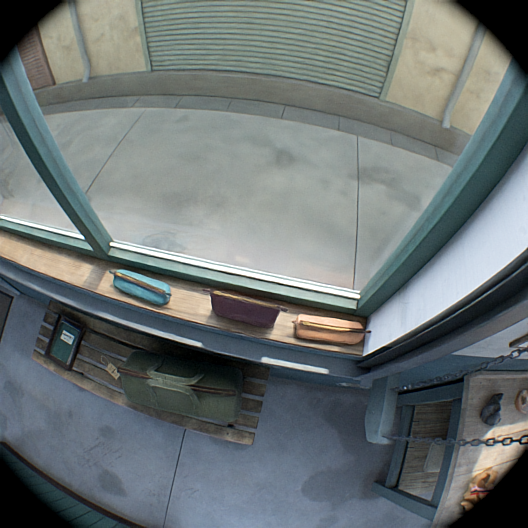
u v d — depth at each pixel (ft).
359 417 5.234
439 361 2.579
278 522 4.099
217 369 3.745
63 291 3.186
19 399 4.787
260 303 2.574
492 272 1.078
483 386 2.858
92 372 4.091
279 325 2.905
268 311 2.637
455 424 3.035
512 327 1.516
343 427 5.143
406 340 2.102
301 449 4.934
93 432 4.774
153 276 3.094
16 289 5.691
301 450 4.923
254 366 4.327
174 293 3.017
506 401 2.702
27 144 1.513
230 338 3.056
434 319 1.640
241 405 4.039
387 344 2.277
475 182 1.126
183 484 4.457
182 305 2.962
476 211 1.284
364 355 2.745
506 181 0.997
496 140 0.877
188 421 3.877
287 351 3.011
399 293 2.261
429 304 1.700
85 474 4.233
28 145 1.523
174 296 3.002
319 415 5.273
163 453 4.756
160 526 3.858
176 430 5.021
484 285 1.160
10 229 3.175
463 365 2.644
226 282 2.904
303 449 4.933
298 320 2.793
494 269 1.065
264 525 4.058
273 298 2.996
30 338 5.578
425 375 3.345
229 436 3.804
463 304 1.381
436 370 2.995
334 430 5.117
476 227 1.274
